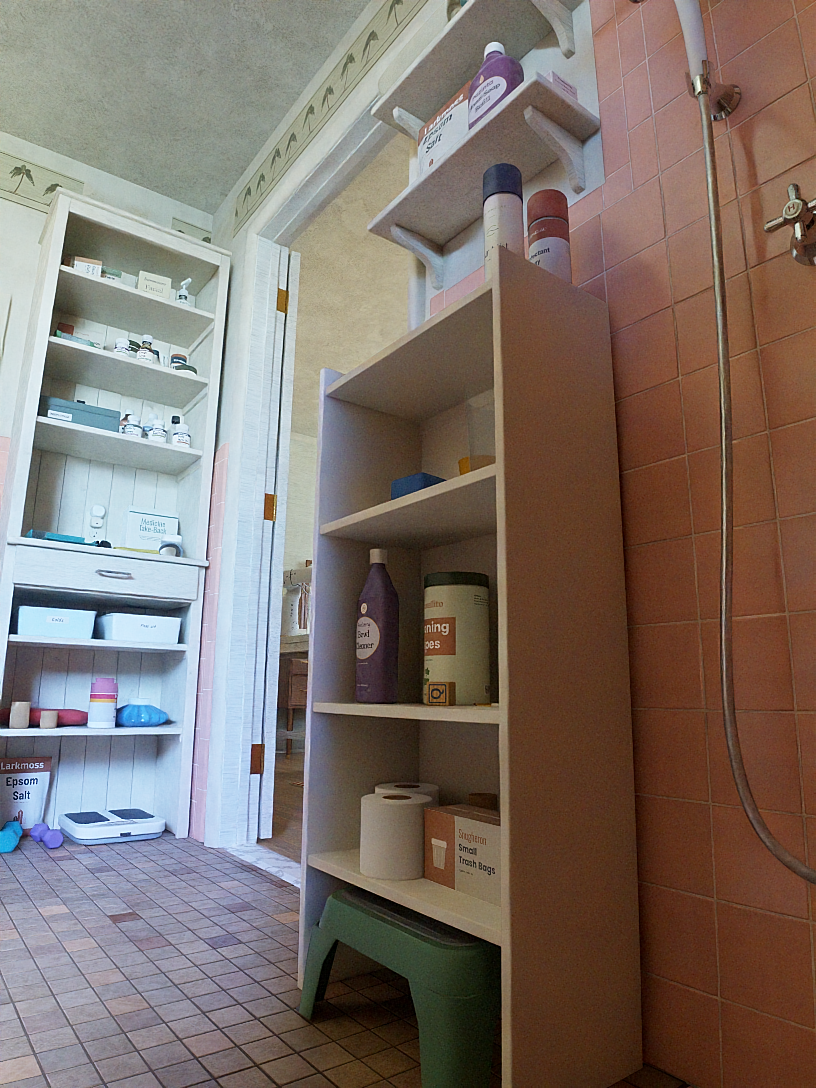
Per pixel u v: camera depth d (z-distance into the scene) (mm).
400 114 1451
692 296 929
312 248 3114
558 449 899
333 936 934
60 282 2227
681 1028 797
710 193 848
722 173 912
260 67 2166
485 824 863
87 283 2235
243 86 2239
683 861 829
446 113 1364
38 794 2074
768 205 852
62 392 2374
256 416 2279
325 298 3524
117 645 2085
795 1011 700
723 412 796
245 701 2087
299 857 1888
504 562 808
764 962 734
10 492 2008
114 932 1261
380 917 893
